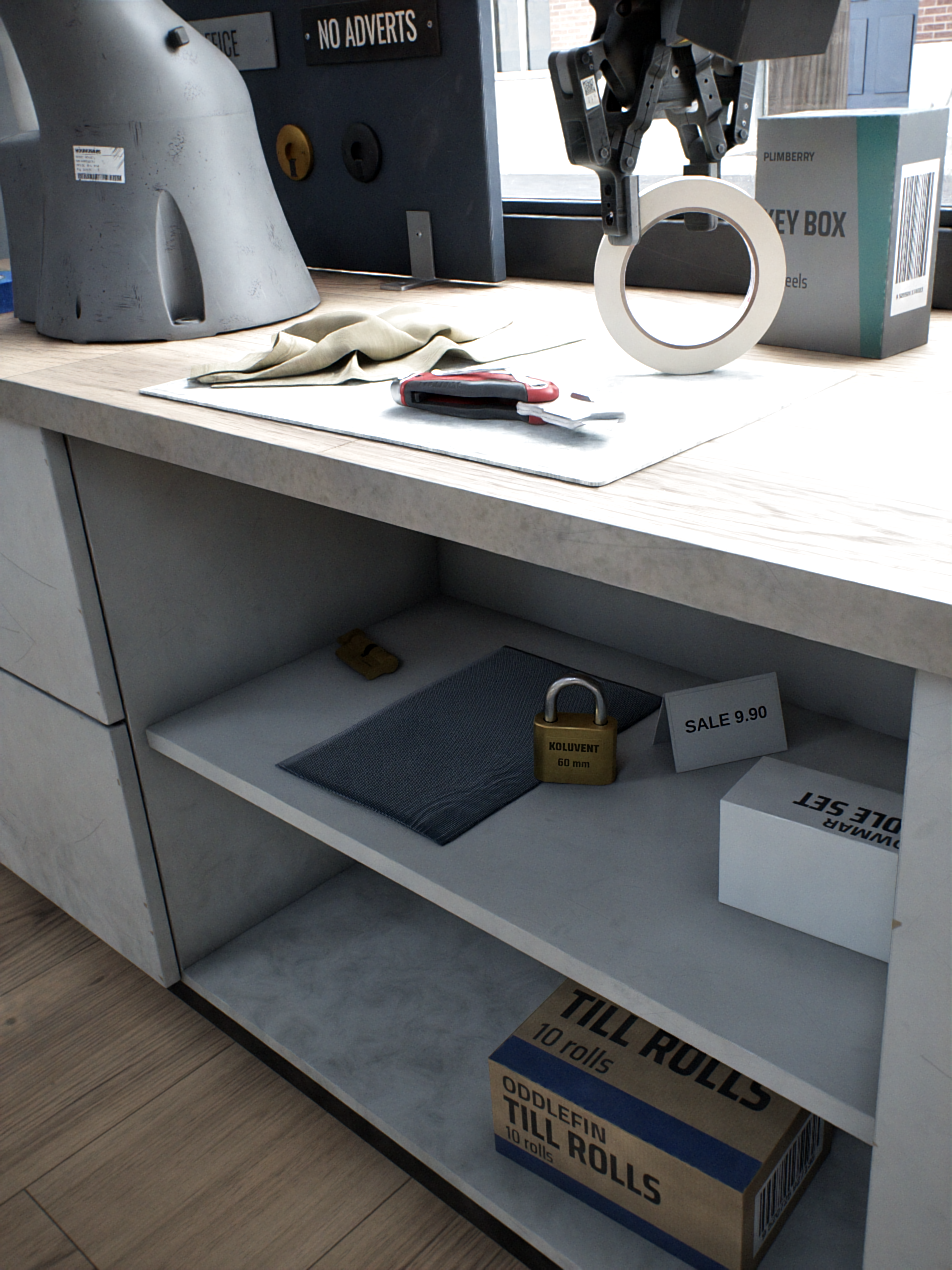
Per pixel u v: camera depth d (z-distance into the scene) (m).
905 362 0.750
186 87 0.936
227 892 1.127
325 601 1.126
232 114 0.970
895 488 0.541
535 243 1.121
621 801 0.868
